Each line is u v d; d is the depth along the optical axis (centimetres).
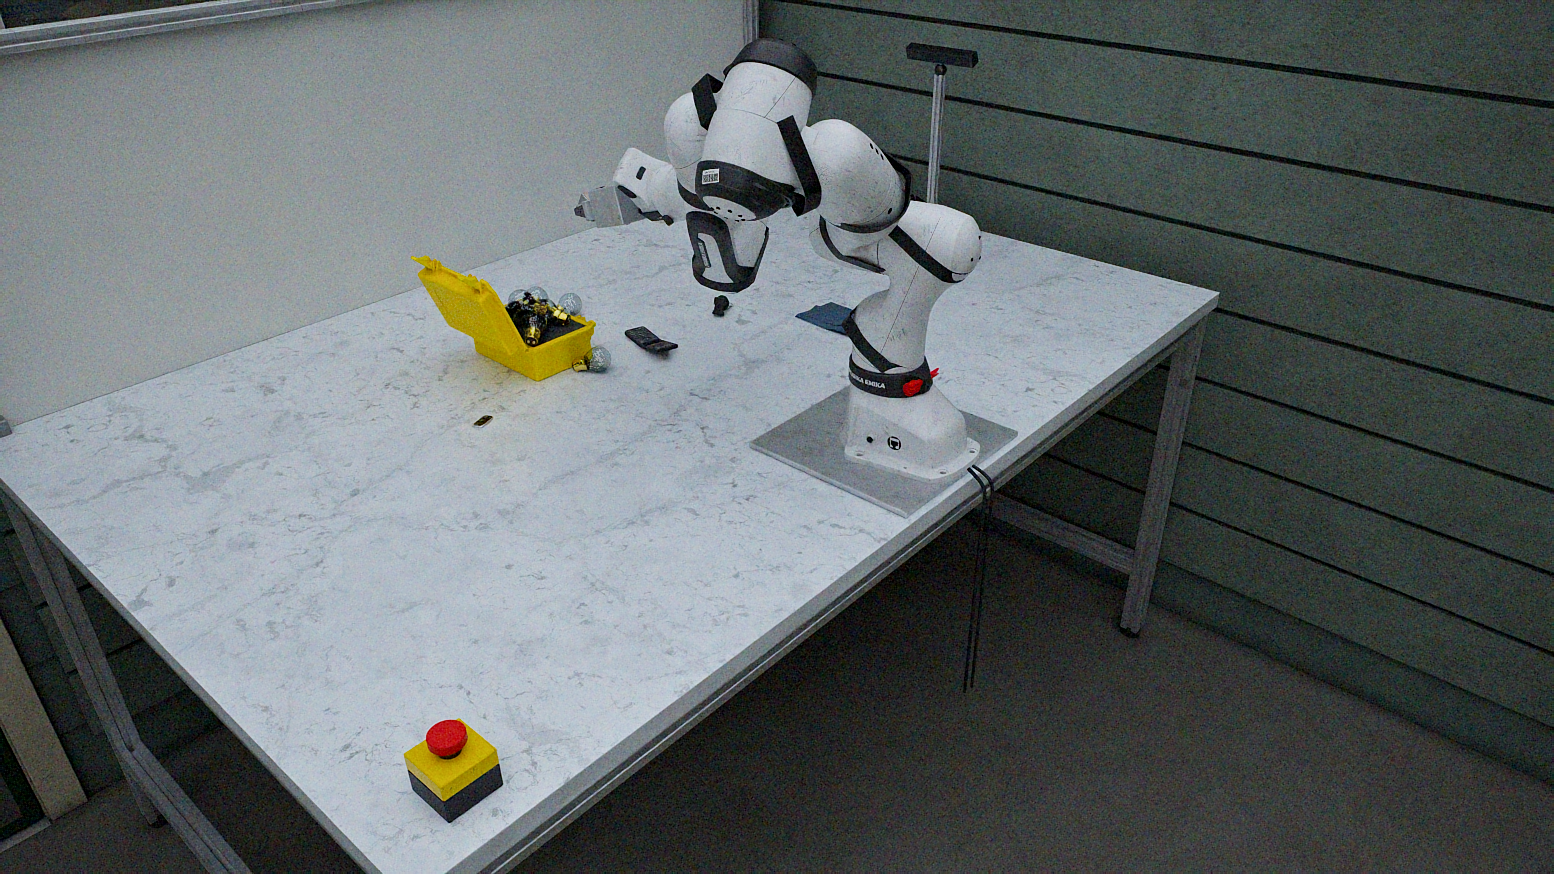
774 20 289.8
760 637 134.7
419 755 111.4
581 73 245.3
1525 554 212.3
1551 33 178.8
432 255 232.0
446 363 200.7
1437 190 199.8
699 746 239.6
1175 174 231.1
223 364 201.4
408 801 113.2
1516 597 216.5
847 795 227.4
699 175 128.9
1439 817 220.8
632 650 132.7
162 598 142.5
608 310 220.4
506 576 145.6
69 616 194.6
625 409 184.8
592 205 178.5
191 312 198.2
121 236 185.2
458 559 149.0
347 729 122.0
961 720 245.4
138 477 168.1
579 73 244.9
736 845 217.0
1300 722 243.6
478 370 198.1
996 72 250.8
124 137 180.5
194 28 183.0
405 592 143.0
